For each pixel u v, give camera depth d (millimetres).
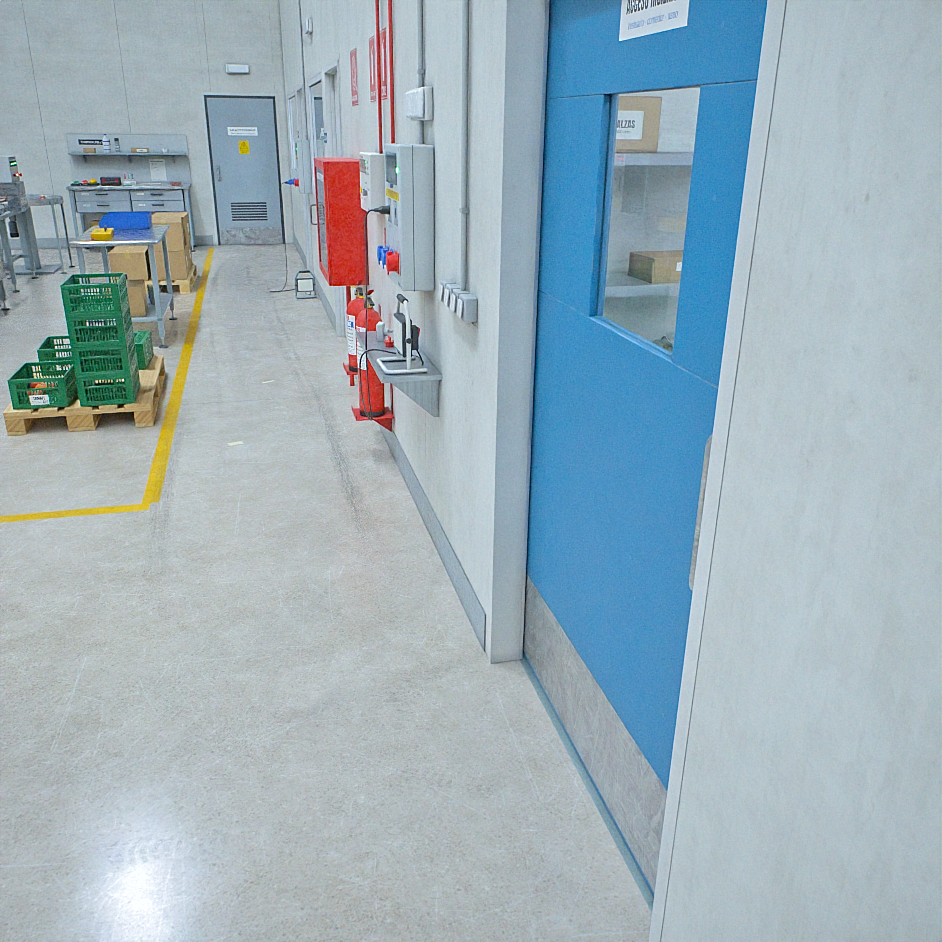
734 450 1252
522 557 2720
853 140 955
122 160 12087
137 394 5155
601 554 2109
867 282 952
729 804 1352
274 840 2131
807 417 1077
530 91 2200
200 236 12726
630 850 2082
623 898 1980
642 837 2000
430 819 2201
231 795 2273
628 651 1994
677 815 1540
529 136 2242
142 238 6664
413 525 3832
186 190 11860
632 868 2060
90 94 11719
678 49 1543
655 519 1795
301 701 2648
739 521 1254
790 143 1065
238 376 6096
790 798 1183
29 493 4123
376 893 1986
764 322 1151
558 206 2204
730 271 1435
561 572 2418
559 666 2502
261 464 4508
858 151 949
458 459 3074
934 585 891
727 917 1389
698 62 1480
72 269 10556
